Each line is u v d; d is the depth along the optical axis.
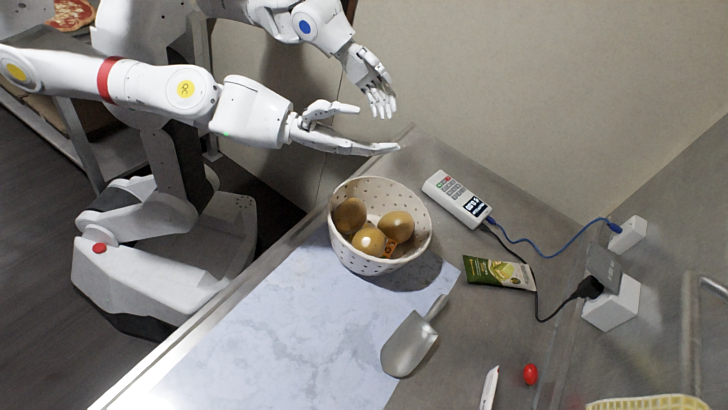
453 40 1.122
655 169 1.001
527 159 1.203
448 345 0.811
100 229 1.248
